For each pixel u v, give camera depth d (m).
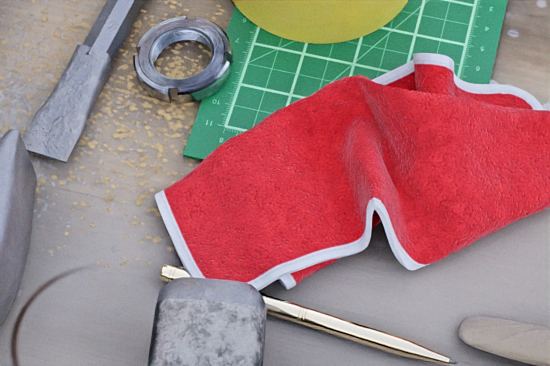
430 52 0.634
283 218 0.575
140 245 0.585
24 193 0.567
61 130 0.602
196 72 0.633
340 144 0.596
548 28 0.646
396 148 0.582
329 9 0.612
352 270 0.579
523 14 0.651
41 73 0.632
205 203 0.587
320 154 0.597
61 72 0.633
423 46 0.636
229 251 0.574
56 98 0.610
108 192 0.599
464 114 0.569
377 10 0.626
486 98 0.618
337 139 0.598
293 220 0.575
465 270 0.579
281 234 0.571
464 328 0.556
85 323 0.566
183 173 0.604
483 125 0.577
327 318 0.557
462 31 0.641
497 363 0.557
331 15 0.616
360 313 0.569
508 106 0.618
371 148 0.576
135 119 0.619
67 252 0.583
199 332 0.514
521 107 0.618
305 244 0.569
